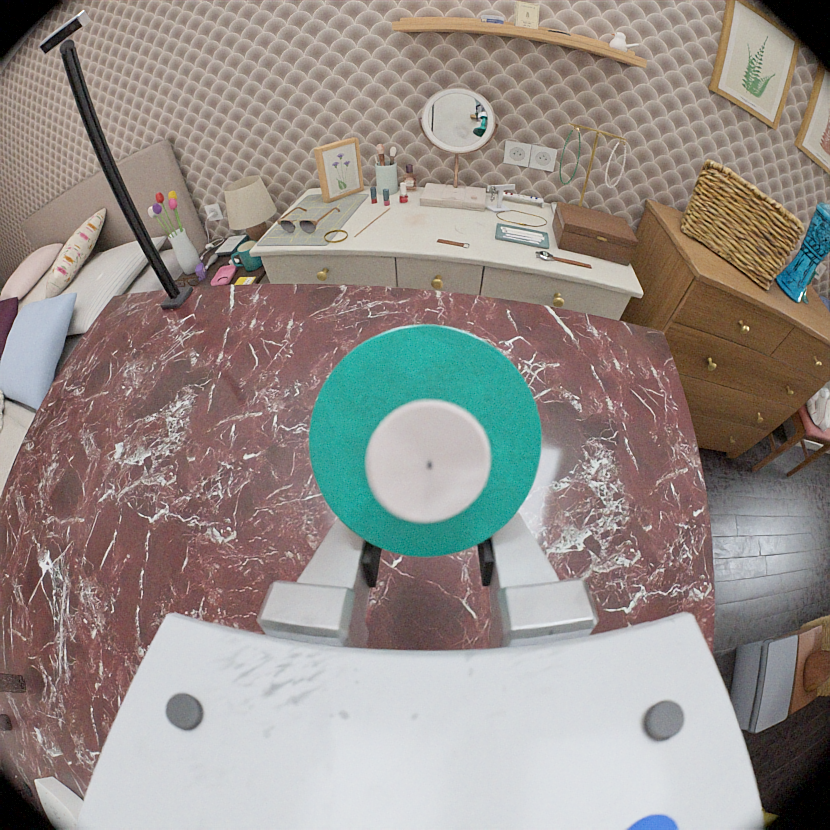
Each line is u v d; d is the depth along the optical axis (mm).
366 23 544
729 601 914
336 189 969
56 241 1219
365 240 841
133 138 827
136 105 692
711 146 582
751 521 1079
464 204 915
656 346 502
